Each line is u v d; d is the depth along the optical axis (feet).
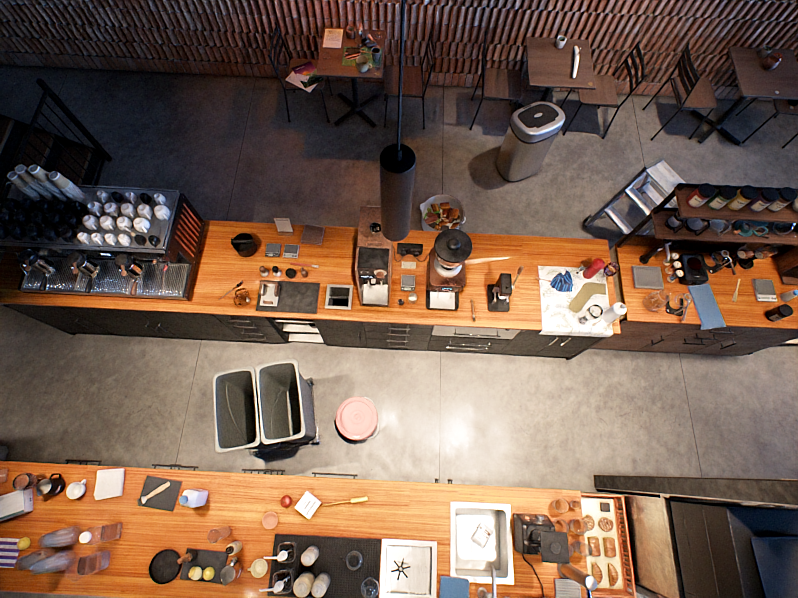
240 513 8.443
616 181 15.014
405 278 10.357
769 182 15.084
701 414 12.308
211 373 12.526
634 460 11.856
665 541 8.693
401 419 12.151
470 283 10.406
